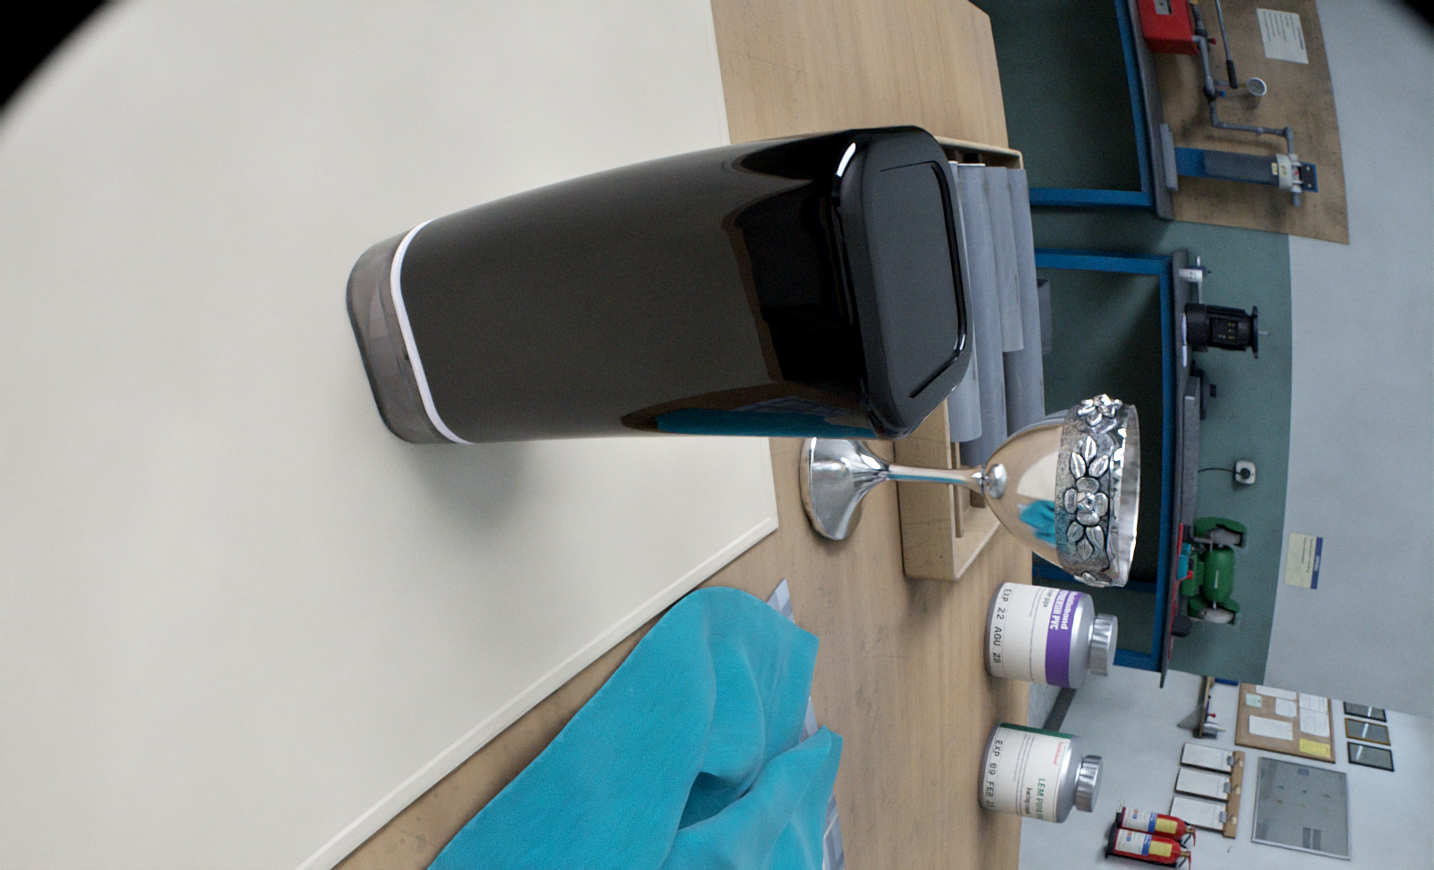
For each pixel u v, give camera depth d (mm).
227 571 156
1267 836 4136
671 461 282
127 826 142
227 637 159
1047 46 2158
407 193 168
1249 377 2481
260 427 155
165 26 96
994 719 714
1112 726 5209
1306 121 1859
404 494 193
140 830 145
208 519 149
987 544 619
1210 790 4509
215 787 161
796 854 371
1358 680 2778
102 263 110
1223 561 2582
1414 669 2623
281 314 151
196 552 148
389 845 210
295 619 173
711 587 315
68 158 93
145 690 143
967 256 424
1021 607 633
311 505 171
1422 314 2003
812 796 418
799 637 378
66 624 125
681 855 290
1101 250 2512
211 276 133
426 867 222
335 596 182
